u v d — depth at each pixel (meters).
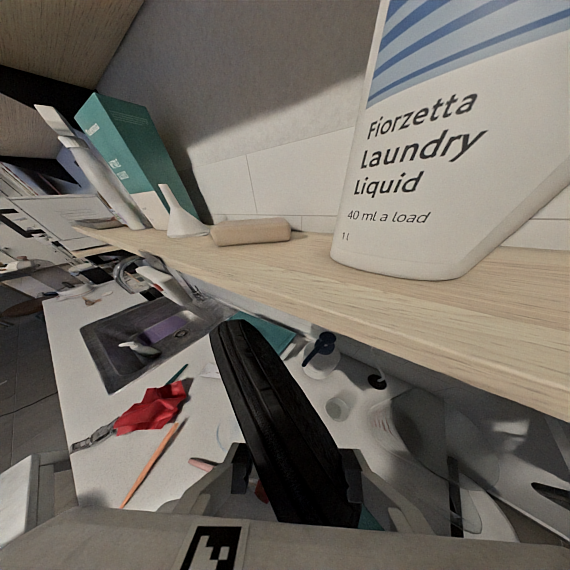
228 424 0.361
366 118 0.074
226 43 0.163
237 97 0.190
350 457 0.090
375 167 0.079
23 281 3.129
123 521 0.057
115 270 0.494
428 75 0.054
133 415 0.334
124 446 0.338
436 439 0.320
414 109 0.061
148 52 0.208
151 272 0.216
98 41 0.212
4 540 0.241
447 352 0.062
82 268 2.291
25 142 0.507
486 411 0.339
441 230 0.079
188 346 0.559
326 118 0.162
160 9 0.172
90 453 0.331
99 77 0.271
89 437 0.345
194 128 0.247
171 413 0.368
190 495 0.070
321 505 0.072
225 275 0.131
